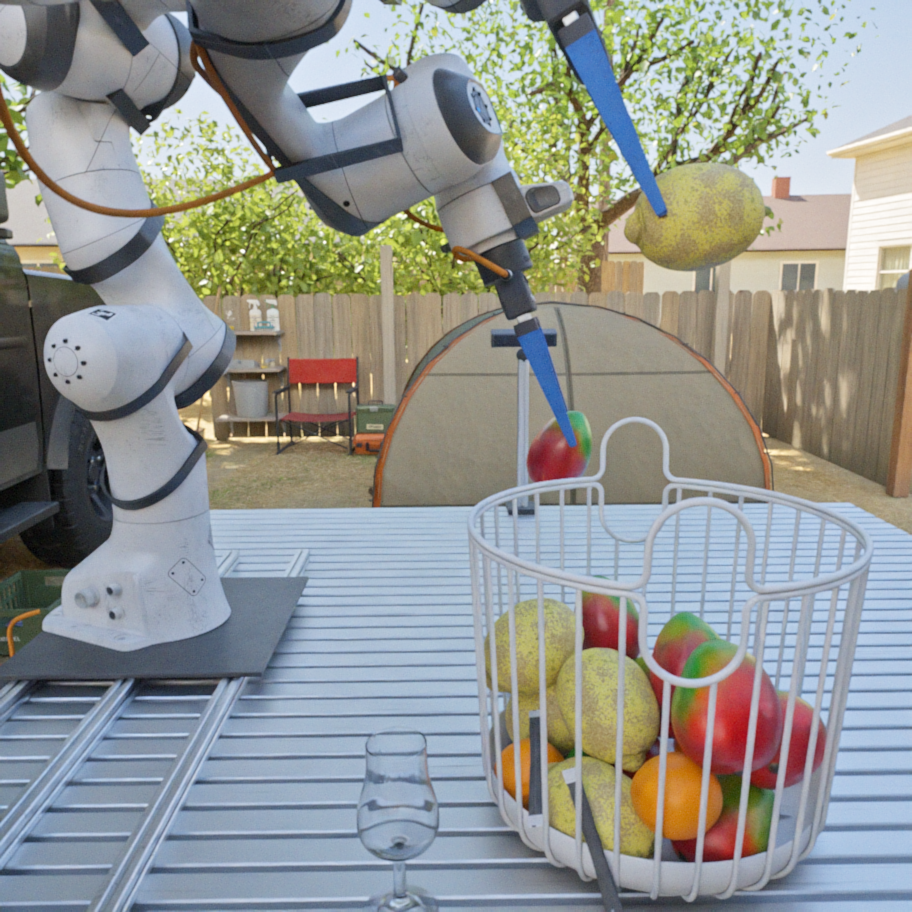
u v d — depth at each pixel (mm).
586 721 592
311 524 1481
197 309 938
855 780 692
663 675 487
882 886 569
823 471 5298
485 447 3702
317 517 1528
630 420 750
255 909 564
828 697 833
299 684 873
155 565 913
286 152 639
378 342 6427
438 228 827
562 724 660
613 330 3981
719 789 529
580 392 3770
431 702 831
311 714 813
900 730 770
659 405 3748
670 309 6393
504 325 4020
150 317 867
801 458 5730
